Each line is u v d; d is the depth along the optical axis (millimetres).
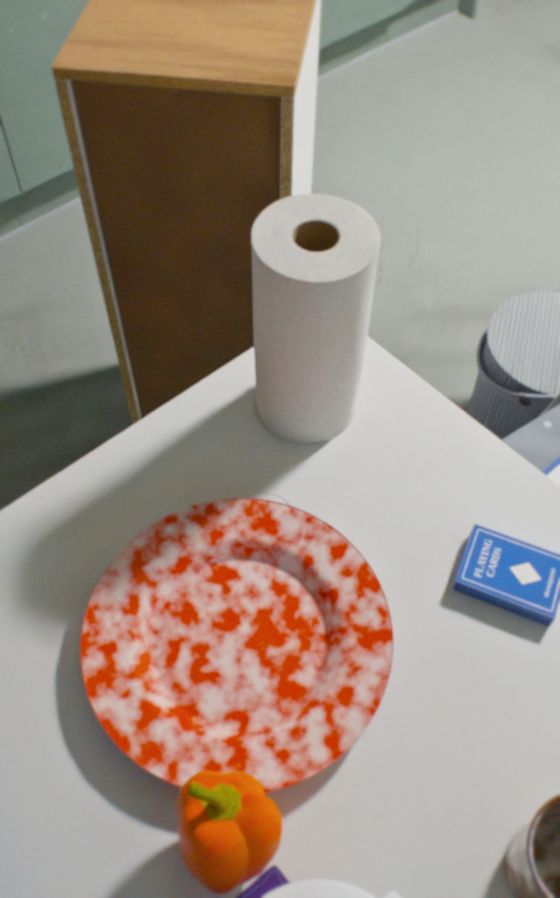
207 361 1435
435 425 880
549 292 1640
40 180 2002
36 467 1717
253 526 783
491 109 2471
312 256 694
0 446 1747
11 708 703
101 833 647
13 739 688
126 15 1077
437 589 771
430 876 632
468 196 2235
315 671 718
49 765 676
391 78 2559
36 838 644
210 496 826
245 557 779
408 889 626
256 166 1097
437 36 2708
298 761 658
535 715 705
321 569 759
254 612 749
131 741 665
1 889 621
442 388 1851
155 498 824
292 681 713
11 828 648
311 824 653
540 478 843
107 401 1819
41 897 619
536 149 2360
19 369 1869
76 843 642
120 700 686
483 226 2166
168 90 1024
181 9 1086
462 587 759
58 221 2160
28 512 814
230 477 840
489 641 742
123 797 663
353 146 2358
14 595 763
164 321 1367
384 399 900
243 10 1086
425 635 745
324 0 2262
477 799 665
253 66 1007
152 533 773
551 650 738
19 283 2027
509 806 662
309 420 832
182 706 699
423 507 822
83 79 1013
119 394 1831
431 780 673
